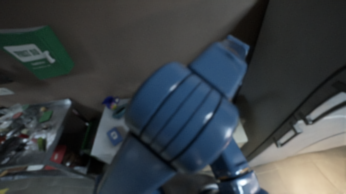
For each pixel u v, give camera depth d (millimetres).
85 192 1448
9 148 988
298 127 641
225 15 805
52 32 762
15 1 645
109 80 1178
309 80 528
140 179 150
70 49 893
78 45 880
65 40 832
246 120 1259
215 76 143
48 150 952
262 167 1493
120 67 1083
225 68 152
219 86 138
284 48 656
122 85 1240
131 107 109
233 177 272
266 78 880
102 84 1207
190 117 103
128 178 159
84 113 1533
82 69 1051
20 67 949
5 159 910
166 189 424
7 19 703
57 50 807
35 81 1077
